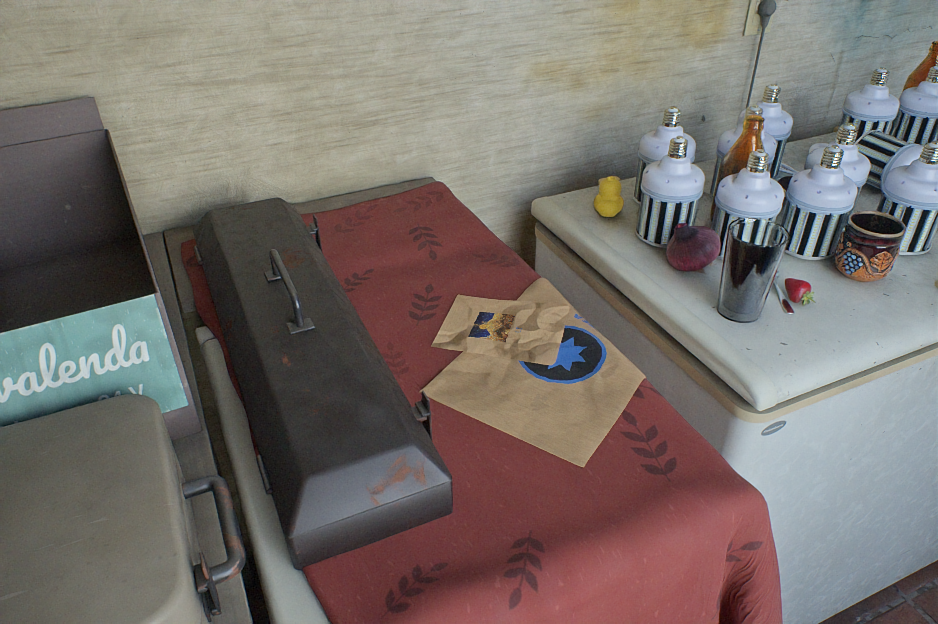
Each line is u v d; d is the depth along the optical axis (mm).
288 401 764
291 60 1222
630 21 1463
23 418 704
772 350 1040
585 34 1435
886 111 1500
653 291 1165
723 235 1230
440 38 1313
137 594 529
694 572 746
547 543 712
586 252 1298
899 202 1203
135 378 742
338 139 1332
